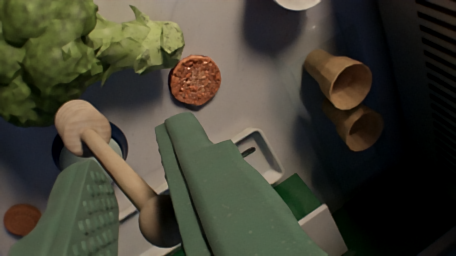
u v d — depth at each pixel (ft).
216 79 1.349
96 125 0.493
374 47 1.577
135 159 1.433
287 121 1.607
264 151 1.621
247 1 1.276
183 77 1.306
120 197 1.497
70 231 0.206
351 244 1.876
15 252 0.202
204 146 0.237
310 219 1.560
